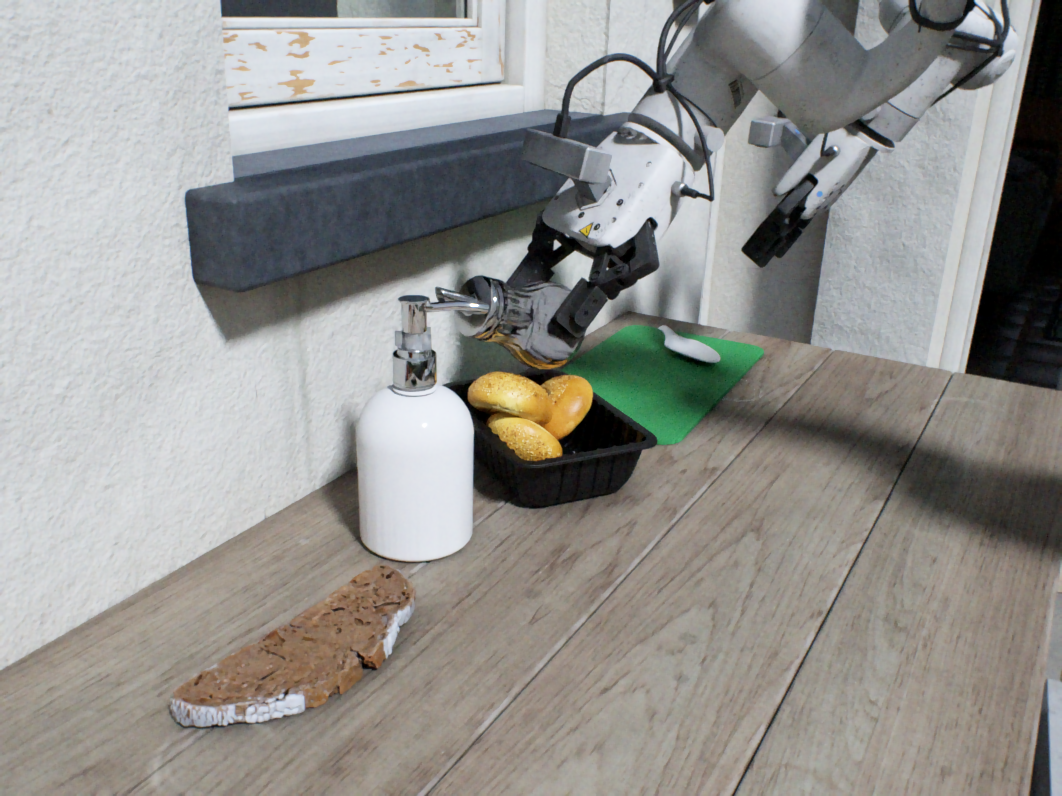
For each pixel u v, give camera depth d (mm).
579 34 1177
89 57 579
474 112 1095
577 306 794
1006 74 2309
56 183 579
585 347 1216
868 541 794
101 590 673
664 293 1476
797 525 814
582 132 1047
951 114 2133
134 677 608
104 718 573
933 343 2363
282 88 872
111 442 654
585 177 753
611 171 818
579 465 812
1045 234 5574
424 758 552
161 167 641
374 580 689
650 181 786
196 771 537
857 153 984
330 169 756
